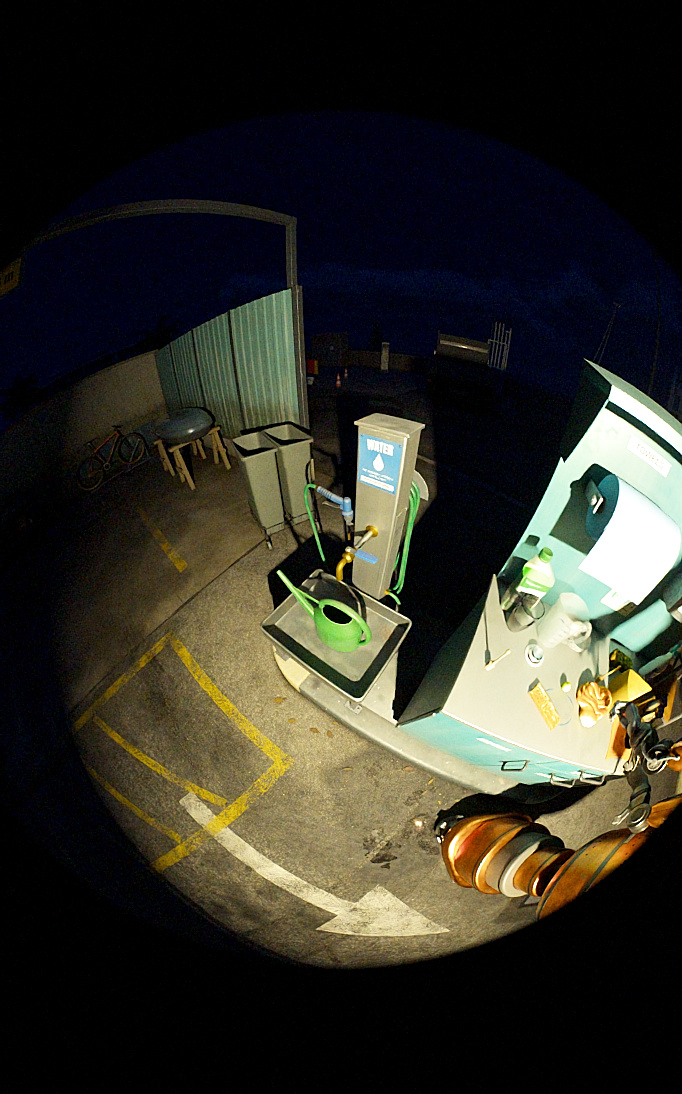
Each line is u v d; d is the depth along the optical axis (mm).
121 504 2817
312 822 692
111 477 3630
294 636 1097
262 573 1938
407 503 871
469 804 680
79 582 1743
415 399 6728
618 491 264
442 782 823
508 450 4020
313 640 1083
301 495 2018
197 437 2629
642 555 240
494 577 734
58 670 1006
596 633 512
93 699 967
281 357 2018
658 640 301
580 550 477
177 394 3712
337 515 2465
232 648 1463
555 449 4598
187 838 463
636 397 141
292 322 1691
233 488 2899
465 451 3767
